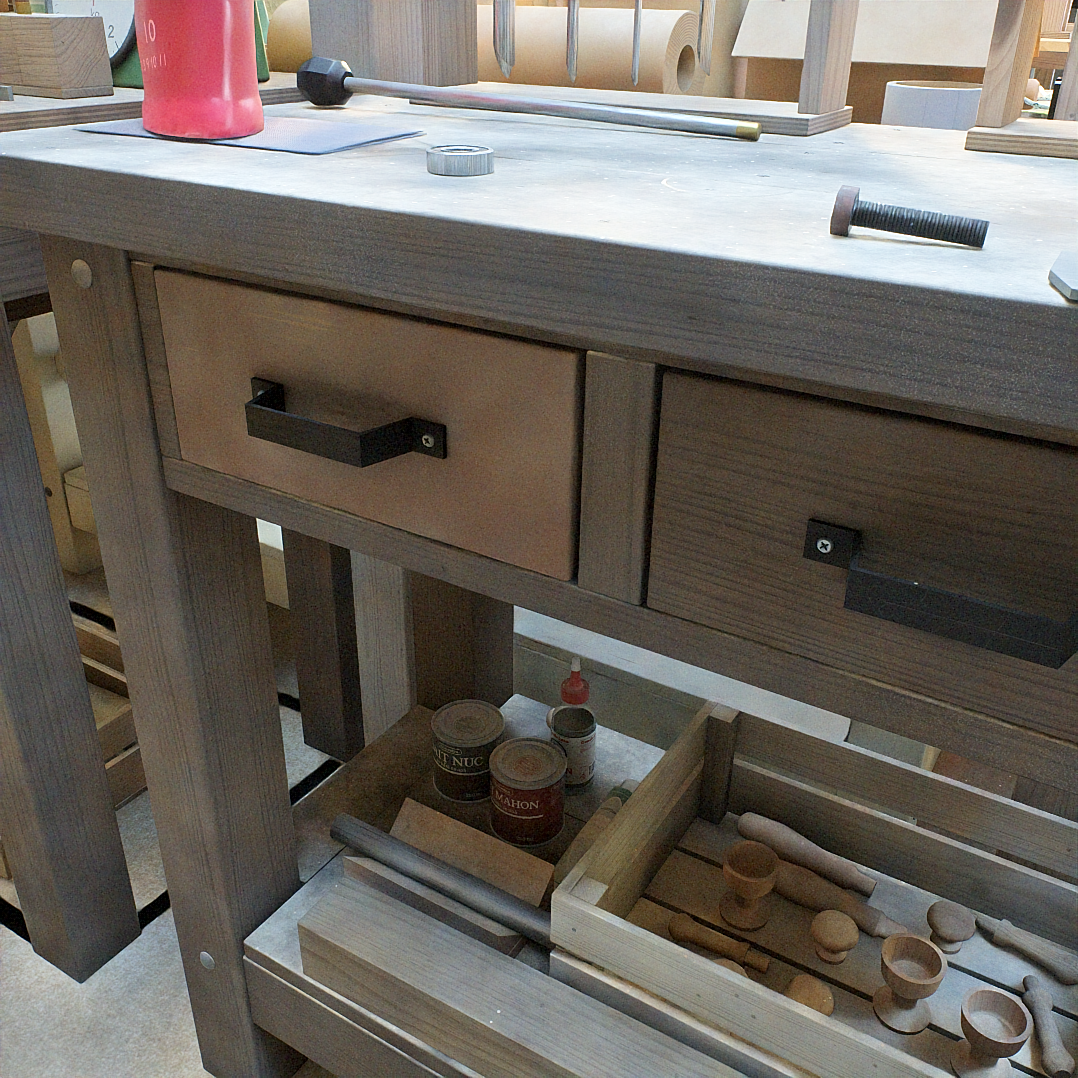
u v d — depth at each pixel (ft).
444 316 1.708
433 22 2.775
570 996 2.536
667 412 1.551
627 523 1.674
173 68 2.042
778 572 1.556
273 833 2.927
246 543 2.545
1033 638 1.272
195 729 2.581
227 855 2.780
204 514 2.405
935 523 1.401
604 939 2.480
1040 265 1.247
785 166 1.931
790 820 3.236
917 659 1.491
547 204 1.548
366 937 2.683
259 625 2.660
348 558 4.304
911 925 2.963
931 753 3.855
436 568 1.941
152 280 2.051
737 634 1.638
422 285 1.528
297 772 4.623
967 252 1.304
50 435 5.715
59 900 3.448
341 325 1.825
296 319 1.876
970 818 2.902
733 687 4.122
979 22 3.013
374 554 2.015
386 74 3.166
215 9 1.995
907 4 3.117
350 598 4.384
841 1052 2.216
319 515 2.056
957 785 2.889
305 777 4.595
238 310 1.946
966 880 2.985
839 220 1.347
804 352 1.264
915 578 1.446
